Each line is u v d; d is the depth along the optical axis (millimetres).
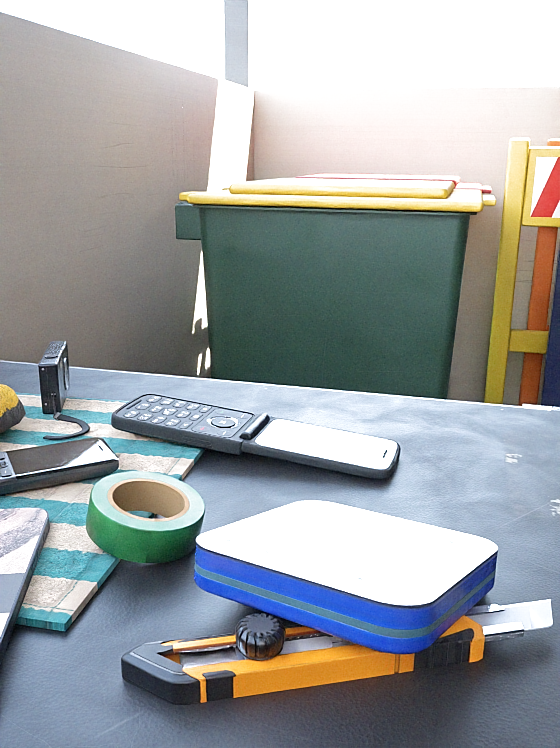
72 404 588
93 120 1355
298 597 284
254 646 278
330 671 284
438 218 1266
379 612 266
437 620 276
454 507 431
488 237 2233
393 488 454
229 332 1434
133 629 317
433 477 471
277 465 486
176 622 322
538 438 539
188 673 274
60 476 436
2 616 304
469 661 298
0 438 516
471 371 2360
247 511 423
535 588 350
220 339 1443
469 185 1953
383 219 1290
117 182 1466
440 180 1781
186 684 271
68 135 1277
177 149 1744
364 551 321
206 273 1410
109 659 298
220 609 331
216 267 1398
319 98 2246
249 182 1413
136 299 1594
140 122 1543
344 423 564
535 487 458
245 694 278
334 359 1396
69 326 1333
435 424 564
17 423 525
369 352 1374
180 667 277
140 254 1595
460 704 275
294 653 286
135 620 323
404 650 266
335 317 1369
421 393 1374
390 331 1351
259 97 2290
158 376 679
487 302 2287
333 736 259
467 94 2139
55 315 1284
